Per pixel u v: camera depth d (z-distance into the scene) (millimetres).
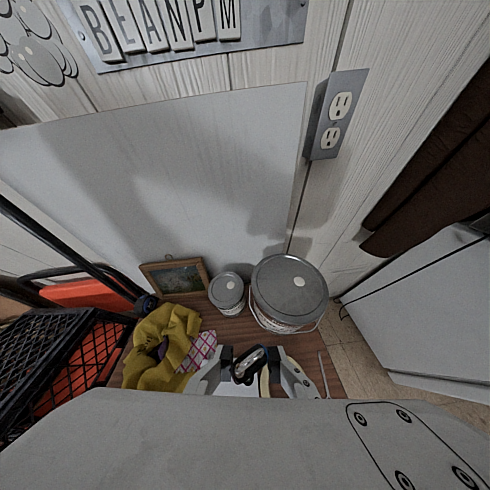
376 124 215
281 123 186
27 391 276
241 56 154
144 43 140
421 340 486
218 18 130
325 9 134
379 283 637
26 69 145
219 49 148
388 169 277
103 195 236
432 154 226
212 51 149
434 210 248
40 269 444
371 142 236
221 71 162
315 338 314
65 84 157
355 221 393
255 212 288
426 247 446
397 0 132
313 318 197
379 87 182
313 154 210
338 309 935
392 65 167
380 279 629
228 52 151
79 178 214
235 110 173
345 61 162
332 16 137
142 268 361
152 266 359
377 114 205
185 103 165
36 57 140
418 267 475
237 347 319
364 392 623
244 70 163
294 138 200
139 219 277
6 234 320
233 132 190
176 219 285
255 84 173
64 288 453
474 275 350
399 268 540
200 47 146
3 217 284
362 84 153
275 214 295
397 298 560
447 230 392
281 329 255
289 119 183
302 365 280
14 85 153
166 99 176
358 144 237
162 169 216
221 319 374
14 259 393
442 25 145
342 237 448
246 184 245
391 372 618
